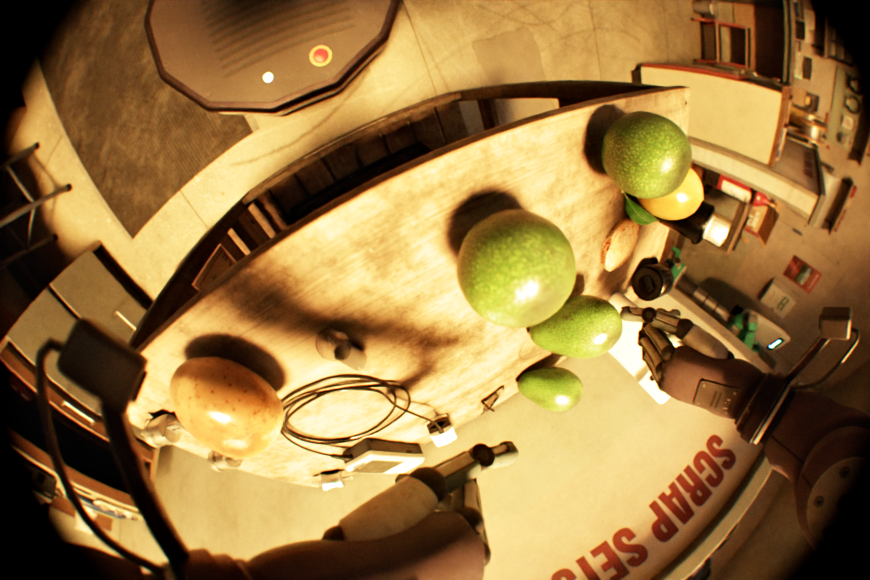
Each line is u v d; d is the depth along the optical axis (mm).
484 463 124
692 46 931
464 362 255
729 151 667
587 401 333
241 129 542
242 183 629
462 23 605
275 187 642
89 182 300
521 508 253
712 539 99
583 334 208
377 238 143
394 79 655
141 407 115
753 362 229
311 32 337
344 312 161
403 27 560
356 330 174
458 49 660
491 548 220
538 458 299
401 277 165
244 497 323
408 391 233
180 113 413
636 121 113
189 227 600
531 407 359
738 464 153
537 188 170
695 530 128
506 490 278
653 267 306
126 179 395
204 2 183
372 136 687
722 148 700
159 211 515
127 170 385
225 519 280
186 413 89
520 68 767
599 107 150
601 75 890
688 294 1885
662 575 103
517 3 598
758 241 1411
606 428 292
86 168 273
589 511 218
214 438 97
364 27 372
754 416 86
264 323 139
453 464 119
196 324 116
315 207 660
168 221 548
